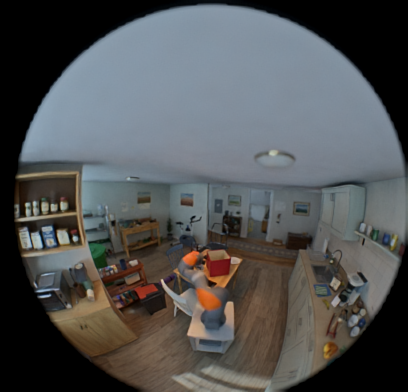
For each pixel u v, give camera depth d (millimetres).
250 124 357
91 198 1865
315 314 364
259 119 313
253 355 442
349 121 100
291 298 1153
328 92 74
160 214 4053
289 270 2207
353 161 285
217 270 1346
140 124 330
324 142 299
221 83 174
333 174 665
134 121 298
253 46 52
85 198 1701
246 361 367
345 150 253
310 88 100
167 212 4346
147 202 3528
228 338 476
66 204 382
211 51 78
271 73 111
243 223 4751
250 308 1329
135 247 2737
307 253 1439
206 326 573
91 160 560
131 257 2507
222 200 5198
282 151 554
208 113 312
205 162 1007
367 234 317
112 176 1539
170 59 88
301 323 481
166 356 401
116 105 177
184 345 641
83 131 204
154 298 1094
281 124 307
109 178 1737
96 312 290
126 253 2626
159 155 767
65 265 330
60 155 230
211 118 343
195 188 3683
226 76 149
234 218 4931
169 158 864
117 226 2605
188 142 567
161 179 2478
